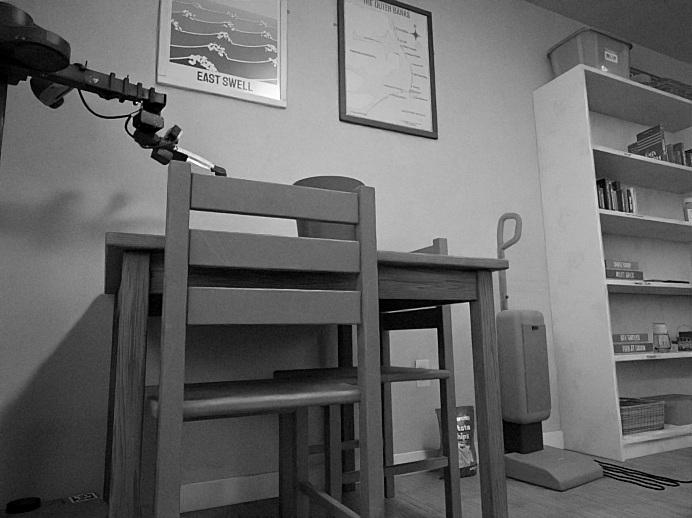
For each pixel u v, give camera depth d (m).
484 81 2.585
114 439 0.813
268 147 1.979
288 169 2.004
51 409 1.521
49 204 1.604
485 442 1.163
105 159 1.701
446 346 1.494
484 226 2.429
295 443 1.253
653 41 3.251
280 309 0.894
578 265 2.407
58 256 1.593
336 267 0.957
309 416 1.884
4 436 1.459
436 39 2.478
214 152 1.877
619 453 2.166
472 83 2.543
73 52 1.708
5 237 1.536
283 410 1.257
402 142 2.283
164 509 0.754
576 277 2.413
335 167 2.103
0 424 1.459
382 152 2.224
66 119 1.665
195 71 1.879
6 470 1.449
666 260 3.042
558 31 2.927
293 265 0.918
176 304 0.808
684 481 1.828
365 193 1.004
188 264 0.835
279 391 0.956
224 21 1.965
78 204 1.642
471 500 1.689
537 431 2.036
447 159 2.389
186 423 1.686
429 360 2.165
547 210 2.596
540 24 2.862
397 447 2.030
